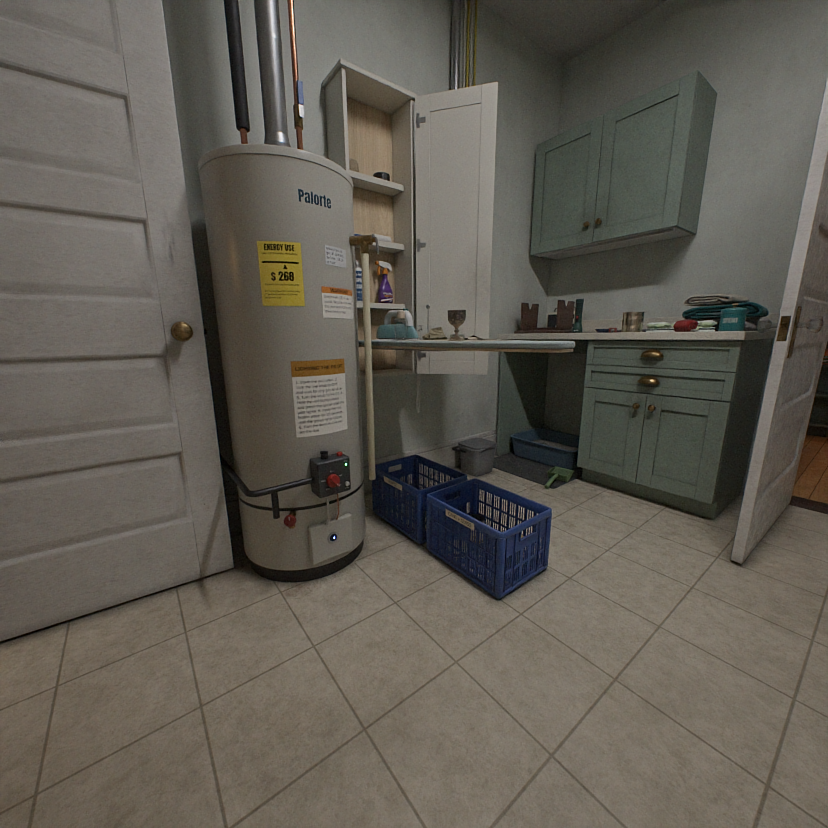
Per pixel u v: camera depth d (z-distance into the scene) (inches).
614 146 83.90
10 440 41.87
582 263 104.93
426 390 91.35
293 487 48.67
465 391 99.78
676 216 76.36
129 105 42.11
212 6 54.11
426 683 38.70
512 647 43.02
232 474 51.94
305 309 46.98
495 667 40.47
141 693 37.96
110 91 41.11
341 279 50.02
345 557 58.02
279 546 53.03
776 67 70.70
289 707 36.36
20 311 40.22
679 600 50.24
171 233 46.19
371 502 80.67
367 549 63.01
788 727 34.02
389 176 71.92
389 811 28.34
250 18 57.12
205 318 60.17
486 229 69.16
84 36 39.48
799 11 67.54
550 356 116.89
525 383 112.33
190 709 36.28
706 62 78.46
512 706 36.22
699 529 68.19
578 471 96.92
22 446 42.19
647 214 80.64
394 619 47.45
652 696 37.06
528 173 100.48
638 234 83.34
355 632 45.45
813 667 40.04
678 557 59.81
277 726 34.61
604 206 87.02
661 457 74.90
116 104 41.68
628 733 33.66
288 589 53.29
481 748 32.58
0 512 42.27
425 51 75.93
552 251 99.75
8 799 29.35
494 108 64.75
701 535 66.18
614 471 82.53
